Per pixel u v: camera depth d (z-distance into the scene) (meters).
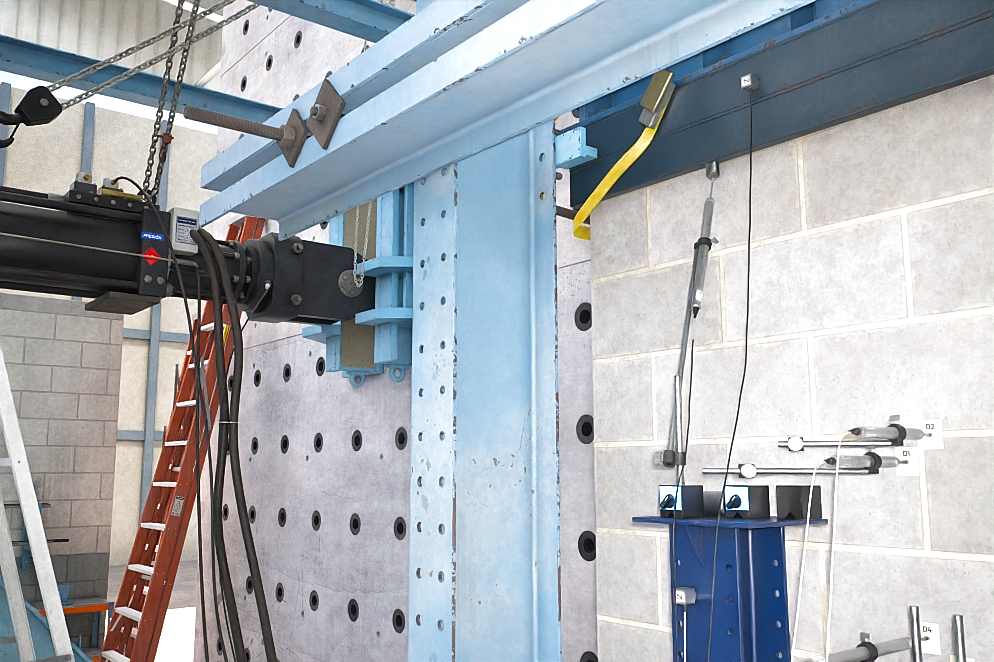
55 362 6.832
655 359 2.046
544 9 1.425
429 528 1.981
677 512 1.525
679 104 2.020
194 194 19.104
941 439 1.528
